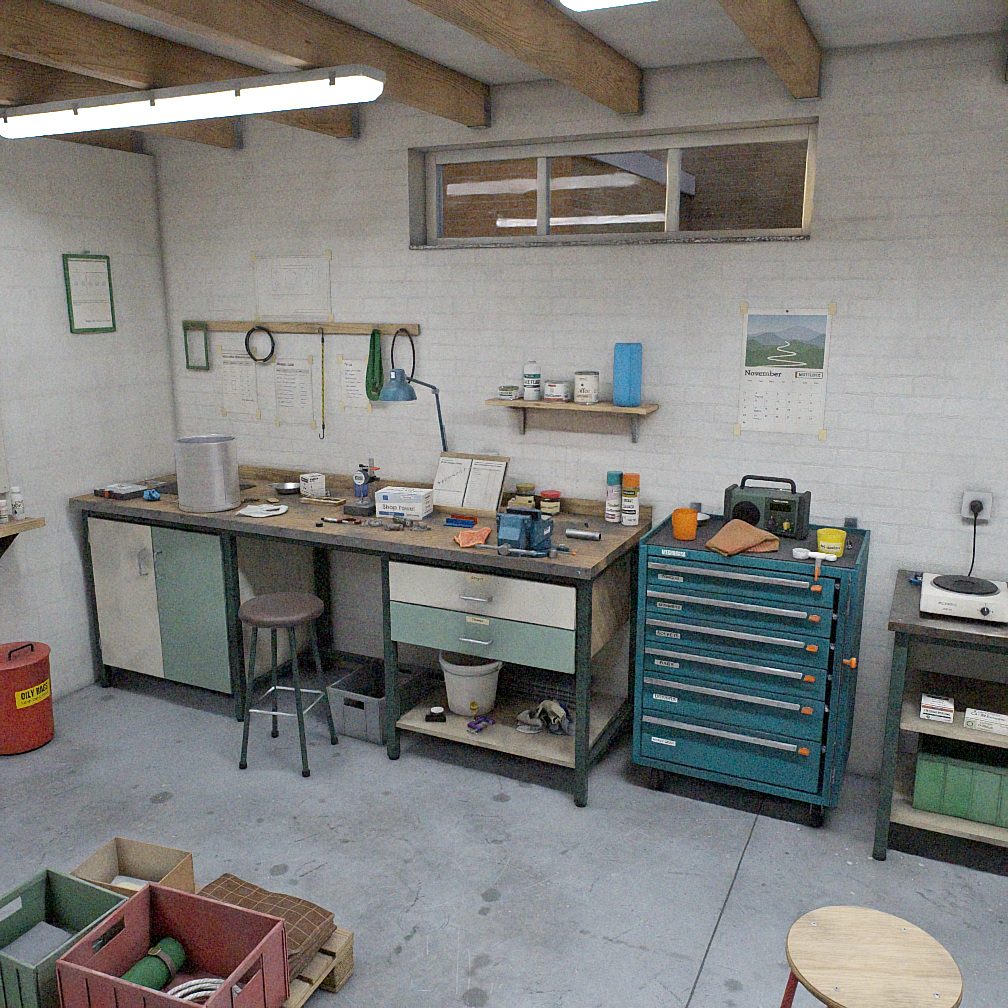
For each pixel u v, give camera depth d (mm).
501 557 3127
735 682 3072
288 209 4045
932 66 2895
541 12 2469
